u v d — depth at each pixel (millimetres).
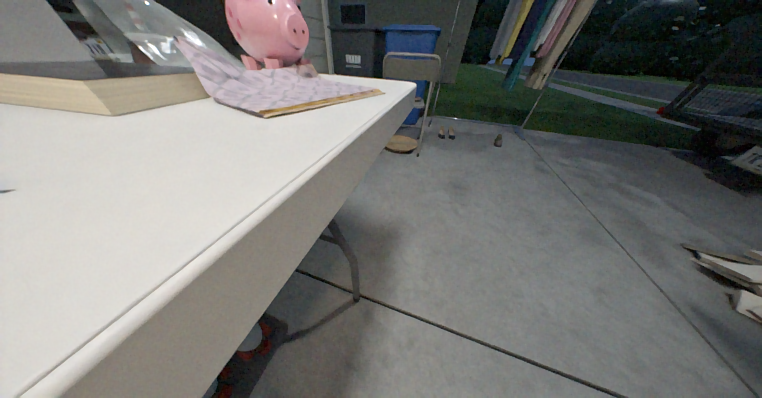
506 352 617
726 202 1345
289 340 599
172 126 114
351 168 124
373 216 1071
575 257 905
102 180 68
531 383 544
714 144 1967
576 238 1004
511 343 619
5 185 63
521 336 636
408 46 1921
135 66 178
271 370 542
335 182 106
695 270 876
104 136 98
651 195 1376
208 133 108
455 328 646
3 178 66
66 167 73
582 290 774
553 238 997
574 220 1119
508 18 1791
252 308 65
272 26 229
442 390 525
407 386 528
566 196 1317
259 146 97
